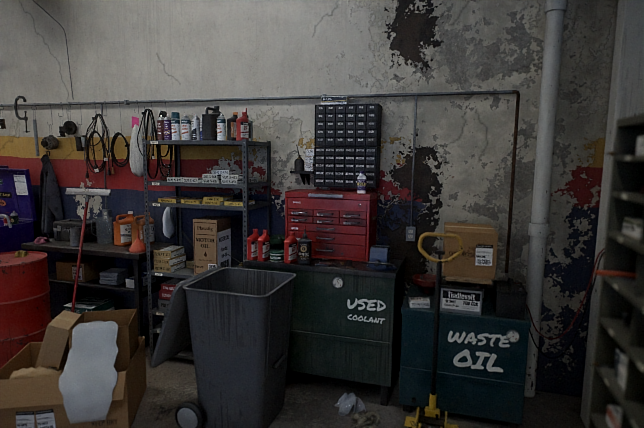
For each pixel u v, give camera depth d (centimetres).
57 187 451.5
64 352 299.9
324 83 363.4
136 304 383.4
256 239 336.7
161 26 400.4
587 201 318.2
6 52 455.1
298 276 324.7
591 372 291.8
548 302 333.5
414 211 354.4
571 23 308.3
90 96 431.5
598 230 290.8
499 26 321.5
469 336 292.1
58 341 295.6
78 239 400.5
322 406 318.1
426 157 346.9
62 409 277.7
